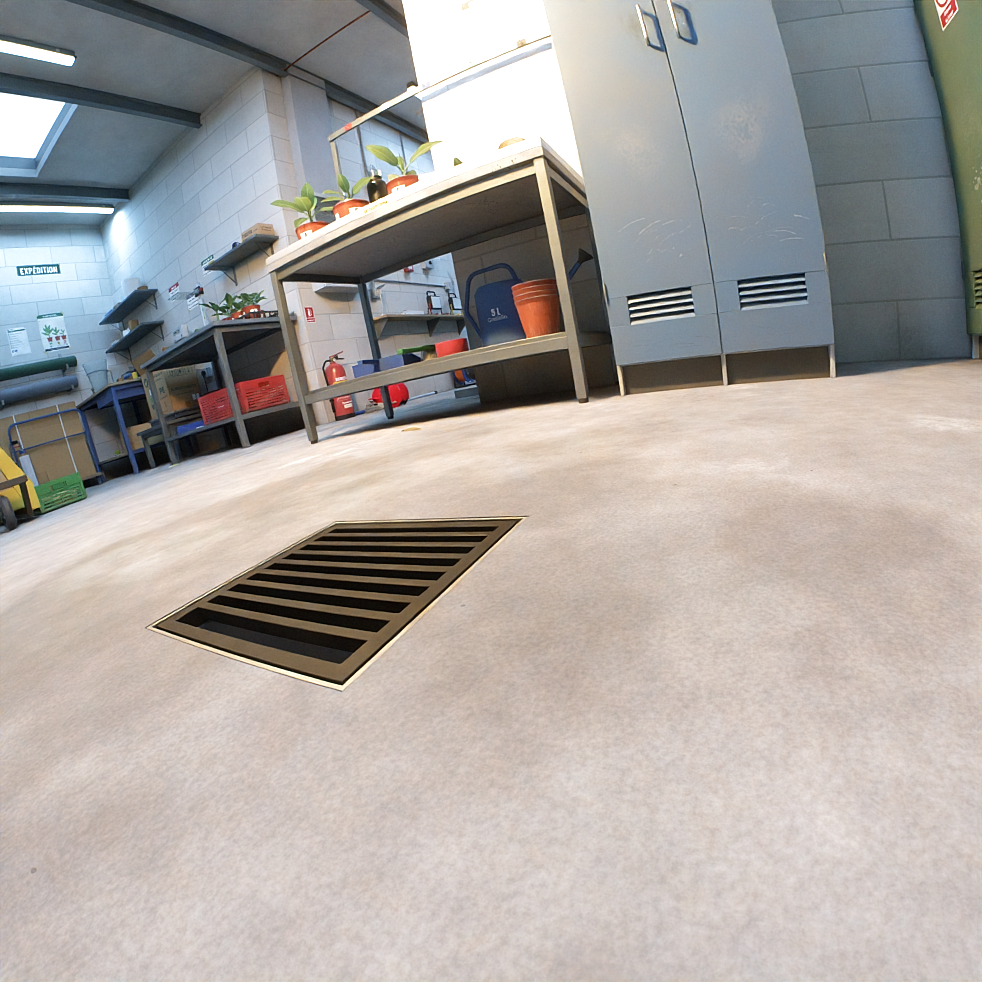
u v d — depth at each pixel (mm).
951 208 1060
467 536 430
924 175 1060
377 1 2201
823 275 978
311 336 3227
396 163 1363
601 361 1779
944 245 1117
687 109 948
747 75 853
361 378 1622
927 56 887
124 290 3686
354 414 3424
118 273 4000
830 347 1048
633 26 899
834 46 1005
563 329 1792
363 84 3180
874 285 1274
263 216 2978
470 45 1460
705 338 1162
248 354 3516
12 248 3104
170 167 3190
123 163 3063
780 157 910
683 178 1026
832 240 1281
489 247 1780
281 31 2253
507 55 1432
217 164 2976
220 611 356
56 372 3711
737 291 1084
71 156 2614
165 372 3395
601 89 1004
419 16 1468
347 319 3559
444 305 4843
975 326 1090
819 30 1000
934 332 1234
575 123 1069
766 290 1055
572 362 1276
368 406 3801
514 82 1471
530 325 1348
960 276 1128
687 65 898
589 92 1019
